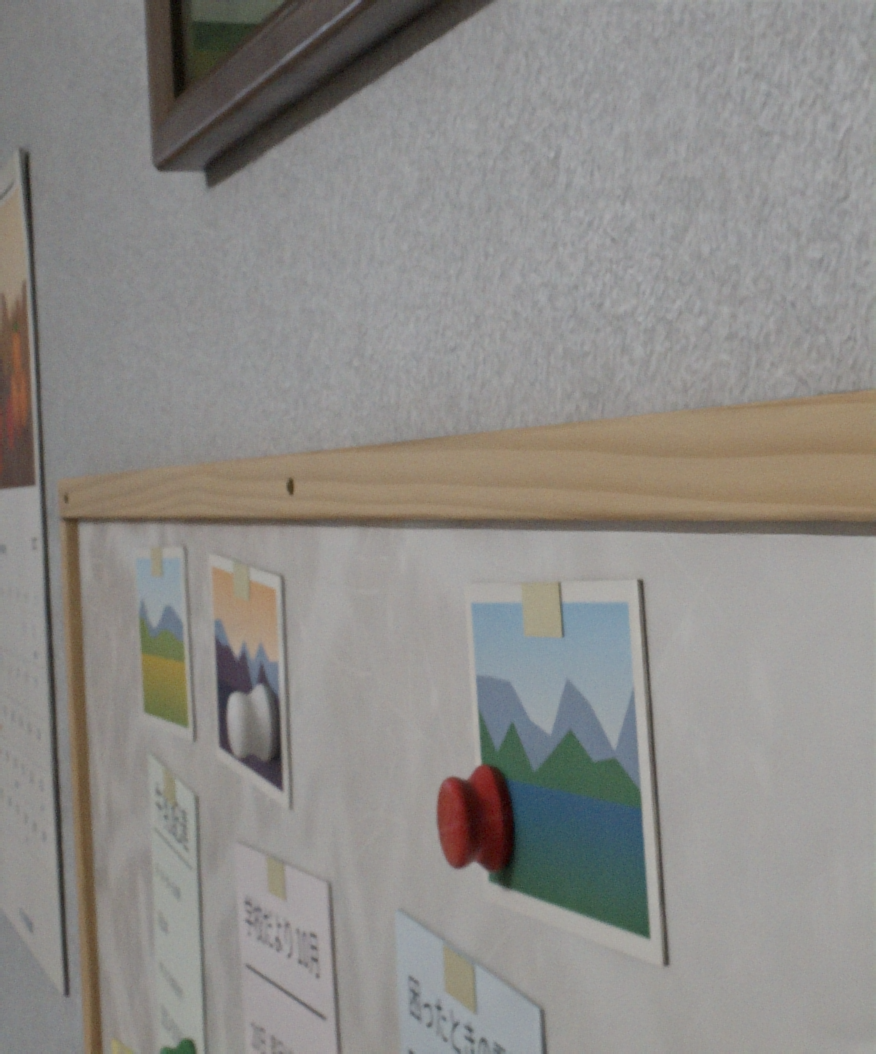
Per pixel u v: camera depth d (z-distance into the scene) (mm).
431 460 598
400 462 625
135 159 1073
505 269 584
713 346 465
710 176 463
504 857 565
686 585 462
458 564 604
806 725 414
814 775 411
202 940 955
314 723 758
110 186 1142
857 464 376
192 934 965
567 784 527
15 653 1558
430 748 635
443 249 632
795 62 425
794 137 427
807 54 420
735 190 452
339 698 726
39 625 1432
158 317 1035
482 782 568
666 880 478
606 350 521
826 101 414
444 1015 626
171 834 1001
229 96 776
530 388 570
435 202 637
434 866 636
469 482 569
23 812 1553
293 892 788
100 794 1200
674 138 479
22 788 1552
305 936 775
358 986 719
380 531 673
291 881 791
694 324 474
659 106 486
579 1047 532
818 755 409
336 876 739
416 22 647
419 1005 649
